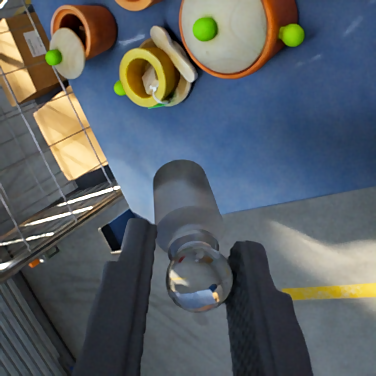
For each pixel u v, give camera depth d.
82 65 0.390
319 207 1.470
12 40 1.484
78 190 1.903
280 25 0.262
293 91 0.337
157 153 0.456
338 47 0.301
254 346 0.118
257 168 0.391
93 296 2.705
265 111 0.360
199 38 0.255
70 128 1.471
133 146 0.472
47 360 3.244
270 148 0.373
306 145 0.352
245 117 0.374
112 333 0.106
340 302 1.593
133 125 0.458
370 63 0.292
